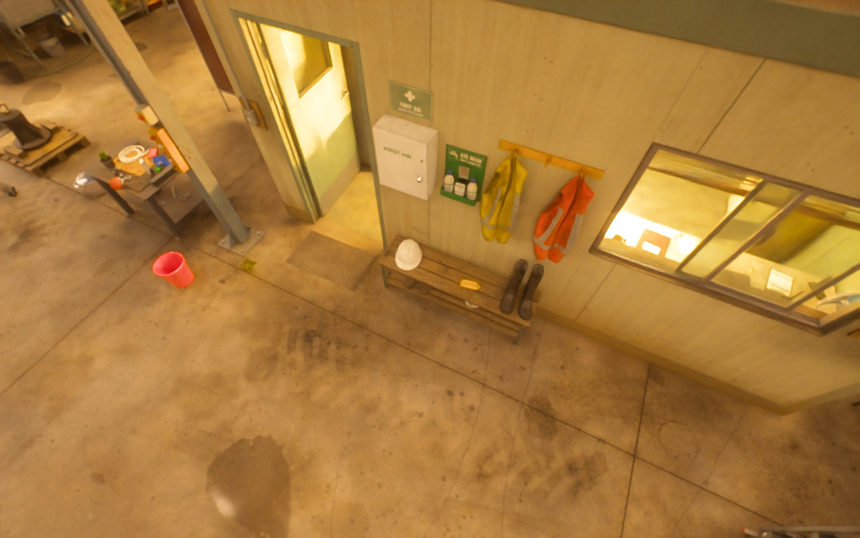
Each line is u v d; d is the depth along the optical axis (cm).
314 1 209.7
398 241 342.9
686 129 174.7
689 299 251.8
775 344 248.0
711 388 313.2
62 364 320.0
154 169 363.7
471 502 267.2
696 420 299.1
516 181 232.1
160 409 300.4
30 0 531.2
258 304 353.3
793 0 137.0
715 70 153.4
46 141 453.8
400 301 356.3
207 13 245.0
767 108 155.2
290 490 270.4
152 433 290.6
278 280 368.0
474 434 292.1
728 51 147.2
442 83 212.7
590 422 297.6
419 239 340.6
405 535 256.4
